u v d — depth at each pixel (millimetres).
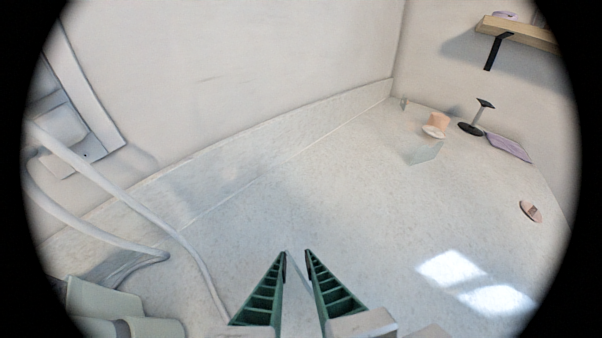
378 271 130
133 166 113
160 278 118
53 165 56
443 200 188
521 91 259
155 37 86
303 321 101
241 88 166
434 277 115
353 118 412
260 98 191
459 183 210
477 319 74
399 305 103
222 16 113
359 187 219
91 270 88
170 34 92
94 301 51
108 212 96
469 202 178
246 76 163
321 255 148
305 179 236
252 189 222
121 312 65
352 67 318
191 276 126
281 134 235
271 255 149
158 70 99
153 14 76
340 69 289
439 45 385
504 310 69
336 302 57
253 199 208
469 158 261
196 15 98
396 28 407
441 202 186
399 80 550
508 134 335
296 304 113
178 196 151
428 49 417
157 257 131
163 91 110
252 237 165
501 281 90
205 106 145
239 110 177
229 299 113
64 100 52
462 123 386
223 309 102
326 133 340
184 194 156
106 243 99
